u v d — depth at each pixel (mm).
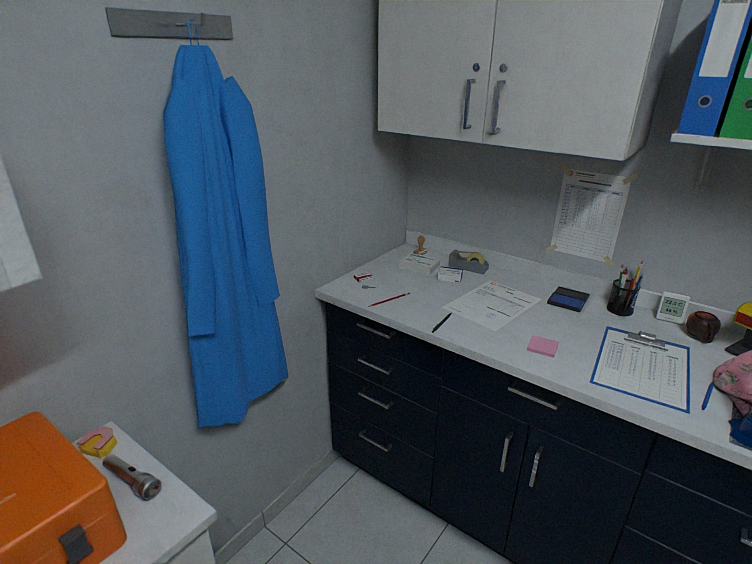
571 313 1554
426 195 1974
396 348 1597
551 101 1273
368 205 1825
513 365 1294
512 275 1812
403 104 1546
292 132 1416
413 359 1567
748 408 1130
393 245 2052
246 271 1314
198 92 1047
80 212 1003
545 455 1381
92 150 989
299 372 1763
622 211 1542
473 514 1662
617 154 1223
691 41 1287
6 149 872
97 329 1102
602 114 1211
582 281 1687
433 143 1869
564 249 1702
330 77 1479
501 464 1451
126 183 1064
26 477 831
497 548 1650
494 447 1491
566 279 1720
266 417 1681
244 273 1299
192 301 1171
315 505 1926
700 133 1110
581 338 1419
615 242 1589
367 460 1935
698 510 1160
